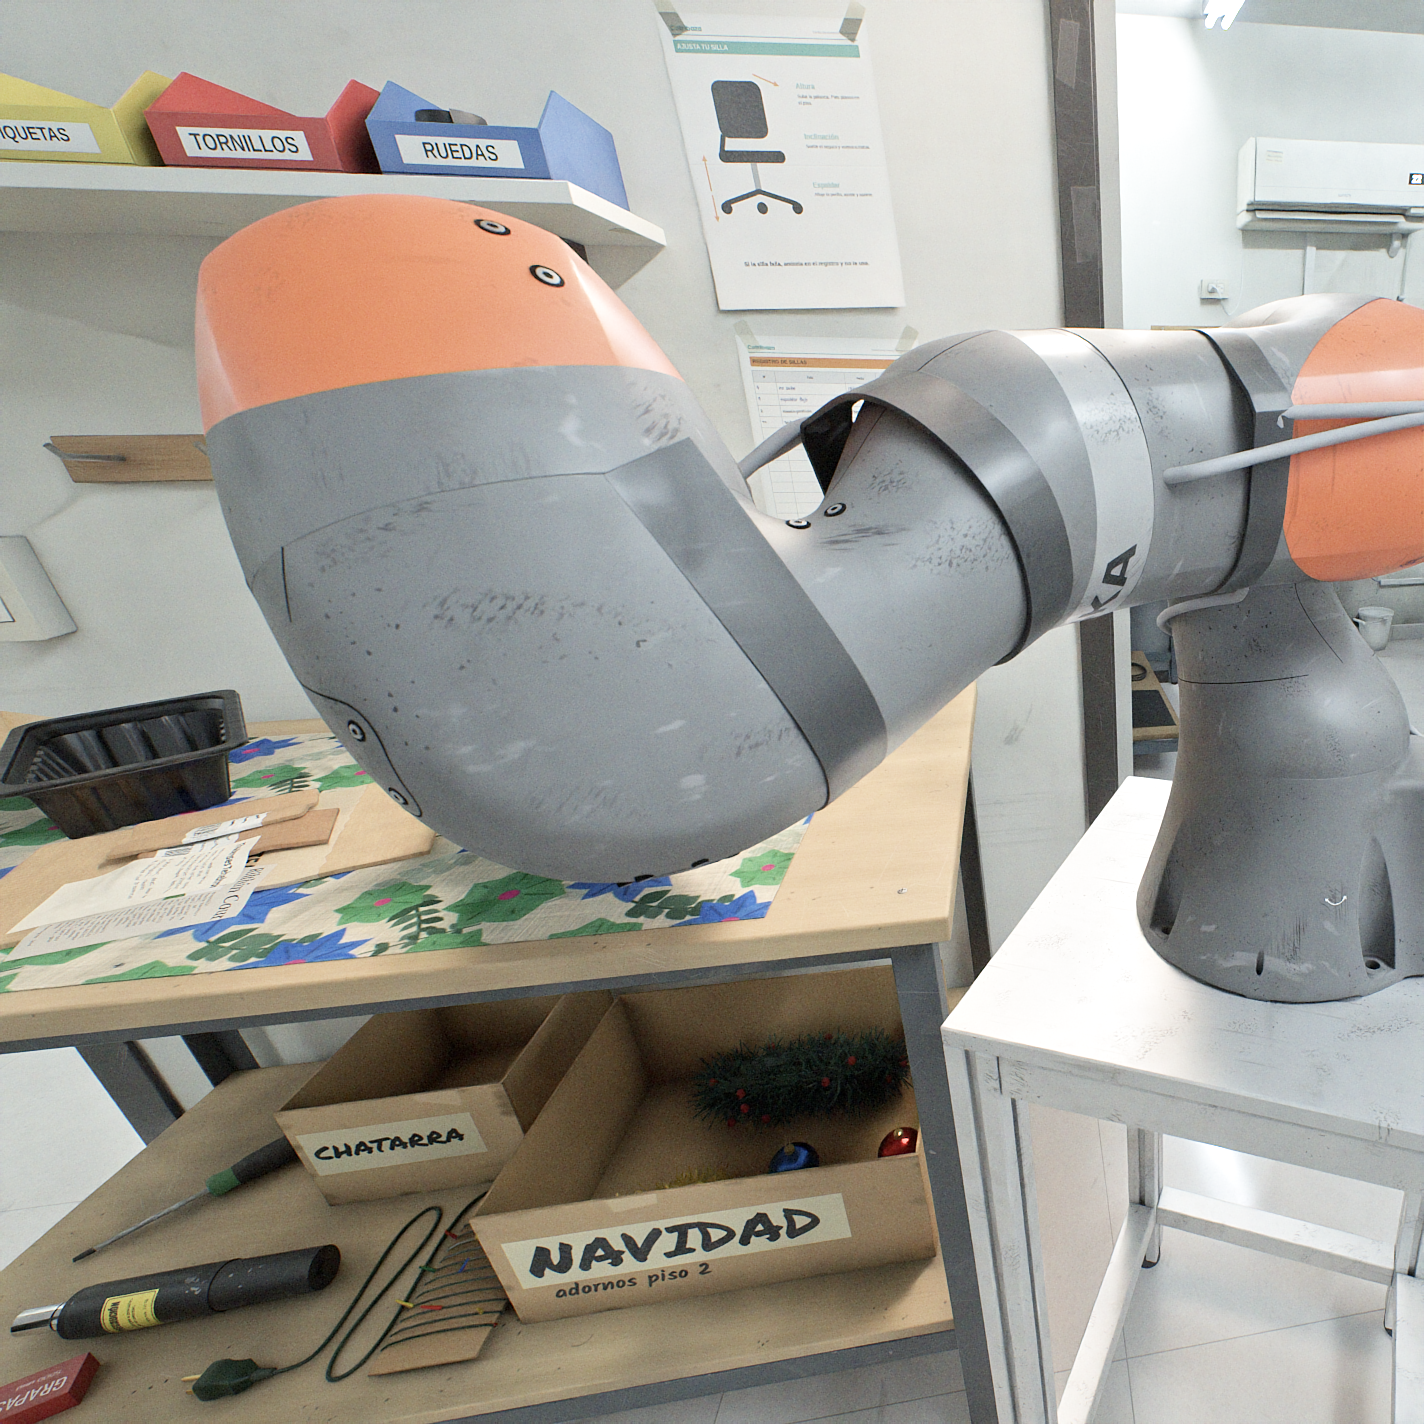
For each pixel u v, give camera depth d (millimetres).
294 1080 1192
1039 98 930
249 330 200
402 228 216
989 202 962
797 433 351
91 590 967
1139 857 735
